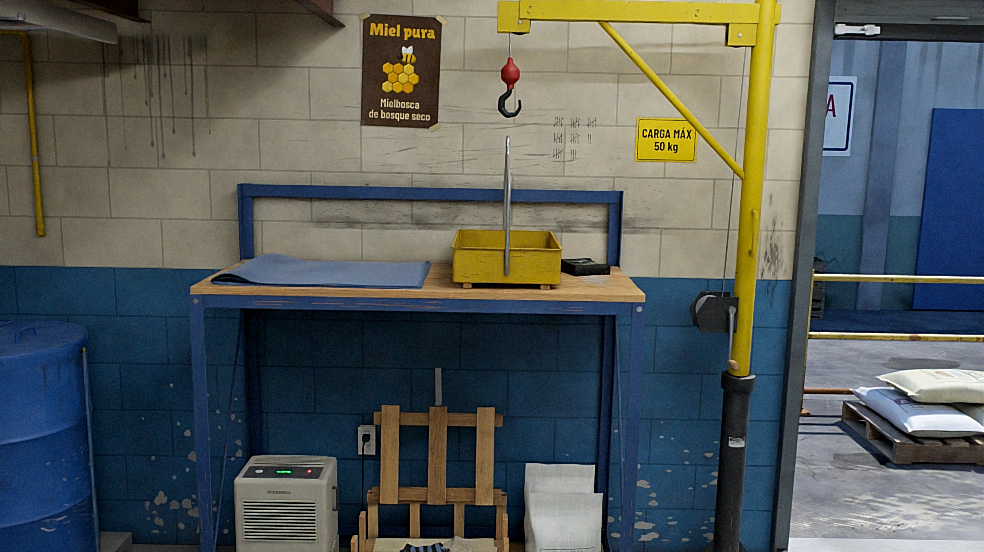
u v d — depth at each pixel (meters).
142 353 3.314
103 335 3.301
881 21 3.062
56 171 3.188
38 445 2.831
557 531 2.921
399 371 3.331
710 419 3.372
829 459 4.520
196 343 2.670
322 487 2.950
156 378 3.332
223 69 3.124
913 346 7.051
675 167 3.195
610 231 3.206
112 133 3.164
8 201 3.207
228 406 3.354
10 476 2.786
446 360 3.324
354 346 3.313
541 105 3.152
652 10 2.829
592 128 3.168
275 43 3.109
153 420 3.363
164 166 3.186
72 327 3.130
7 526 2.799
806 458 4.528
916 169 8.324
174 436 3.375
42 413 2.829
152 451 3.386
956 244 8.407
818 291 7.984
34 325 2.995
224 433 3.374
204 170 3.189
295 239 3.237
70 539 2.974
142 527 3.443
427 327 3.300
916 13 3.056
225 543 3.457
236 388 3.341
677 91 3.145
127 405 3.351
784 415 3.325
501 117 3.159
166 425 3.367
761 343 3.317
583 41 3.112
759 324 3.304
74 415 2.953
